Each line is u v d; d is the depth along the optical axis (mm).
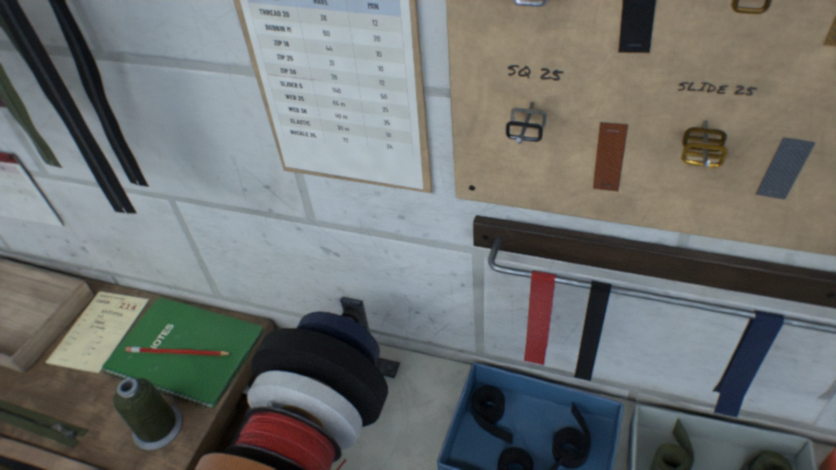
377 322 954
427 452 853
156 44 694
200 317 1036
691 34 492
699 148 536
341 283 910
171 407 927
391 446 863
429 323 913
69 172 926
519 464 825
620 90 544
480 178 665
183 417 920
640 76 529
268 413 705
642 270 682
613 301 760
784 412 808
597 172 610
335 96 656
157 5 655
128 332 1041
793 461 801
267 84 674
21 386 981
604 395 892
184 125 775
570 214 661
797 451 795
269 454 665
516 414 878
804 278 621
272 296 995
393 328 952
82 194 958
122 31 696
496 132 616
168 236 966
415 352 969
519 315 836
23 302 1097
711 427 809
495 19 533
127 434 908
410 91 622
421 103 629
